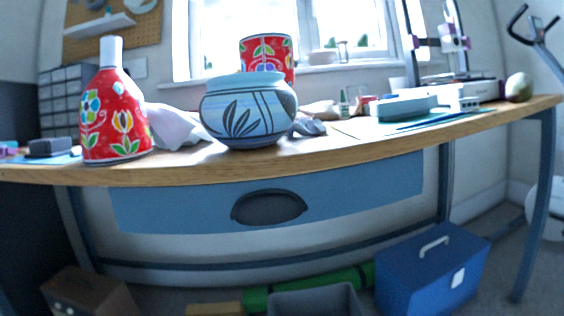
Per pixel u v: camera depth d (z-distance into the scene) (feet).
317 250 2.925
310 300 2.077
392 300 1.746
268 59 1.432
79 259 2.240
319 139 1.131
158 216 0.809
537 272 1.537
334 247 2.950
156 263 2.352
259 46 1.423
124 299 1.438
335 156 0.898
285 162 0.867
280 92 0.996
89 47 2.398
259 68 1.434
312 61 3.093
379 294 2.030
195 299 2.323
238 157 0.896
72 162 0.835
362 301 2.214
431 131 0.973
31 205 1.460
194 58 3.367
